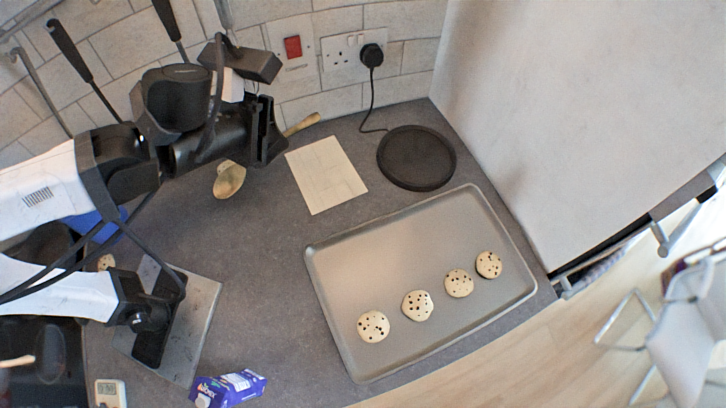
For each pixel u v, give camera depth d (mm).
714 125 150
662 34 170
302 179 613
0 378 318
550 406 1049
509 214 571
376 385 418
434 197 570
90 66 335
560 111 366
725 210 1593
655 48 186
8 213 138
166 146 248
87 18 271
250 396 346
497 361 1195
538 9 319
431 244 539
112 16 293
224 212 575
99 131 212
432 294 492
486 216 566
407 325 466
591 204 359
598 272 534
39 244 499
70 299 240
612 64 250
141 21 327
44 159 165
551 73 354
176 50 402
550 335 1235
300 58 519
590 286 1350
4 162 343
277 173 622
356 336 458
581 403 1030
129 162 213
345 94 654
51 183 162
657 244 1456
